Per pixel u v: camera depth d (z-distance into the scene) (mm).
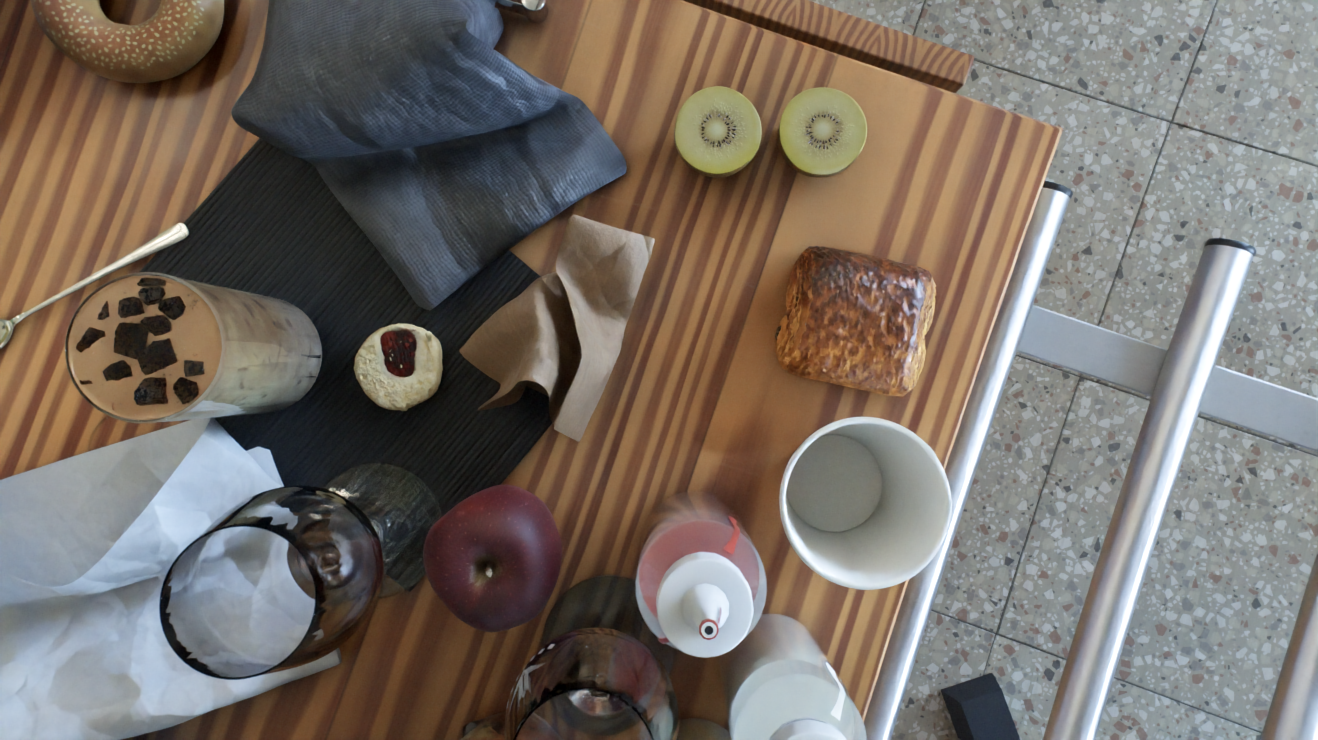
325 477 641
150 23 623
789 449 648
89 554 638
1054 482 1547
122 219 650
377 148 615
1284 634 1542
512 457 642
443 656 642
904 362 612
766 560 645
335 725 640
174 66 631
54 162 651
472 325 645
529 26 656
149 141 652
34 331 647
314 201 647
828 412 649
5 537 639
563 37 656
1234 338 1556
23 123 651
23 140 651
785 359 626
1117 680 1539
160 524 583
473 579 564
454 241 628
